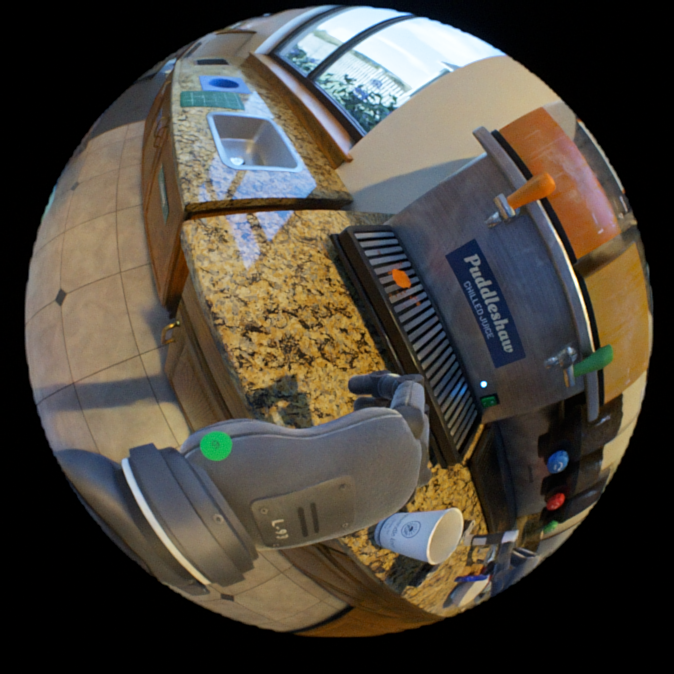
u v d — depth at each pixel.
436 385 0.388
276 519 0.073
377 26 0.508
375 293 0.352
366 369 0.353
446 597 0.253
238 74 0.788
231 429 0.084
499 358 0.378
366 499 0.093
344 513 0.087
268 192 0.614
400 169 0.710
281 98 0.887
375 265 0.396
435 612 0.209
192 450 0.074
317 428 0.100
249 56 0.894
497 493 0.447
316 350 0.314
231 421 0.090
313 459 0.086
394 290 0.371
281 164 0.769
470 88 0.442
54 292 0.581
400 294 0.375
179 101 0.508
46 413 0.363
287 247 0.343
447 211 0.371
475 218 0.345
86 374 0.661
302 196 0.689
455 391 0.384
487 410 0.411
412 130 0.632
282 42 0.840
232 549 0.052
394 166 0.718
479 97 0.443
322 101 0.895
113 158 0.904
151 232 0.851
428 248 0.413
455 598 0.233
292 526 0.076
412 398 0.130
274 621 0.496
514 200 0.212
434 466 0.370
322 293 0.352
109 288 0.841
